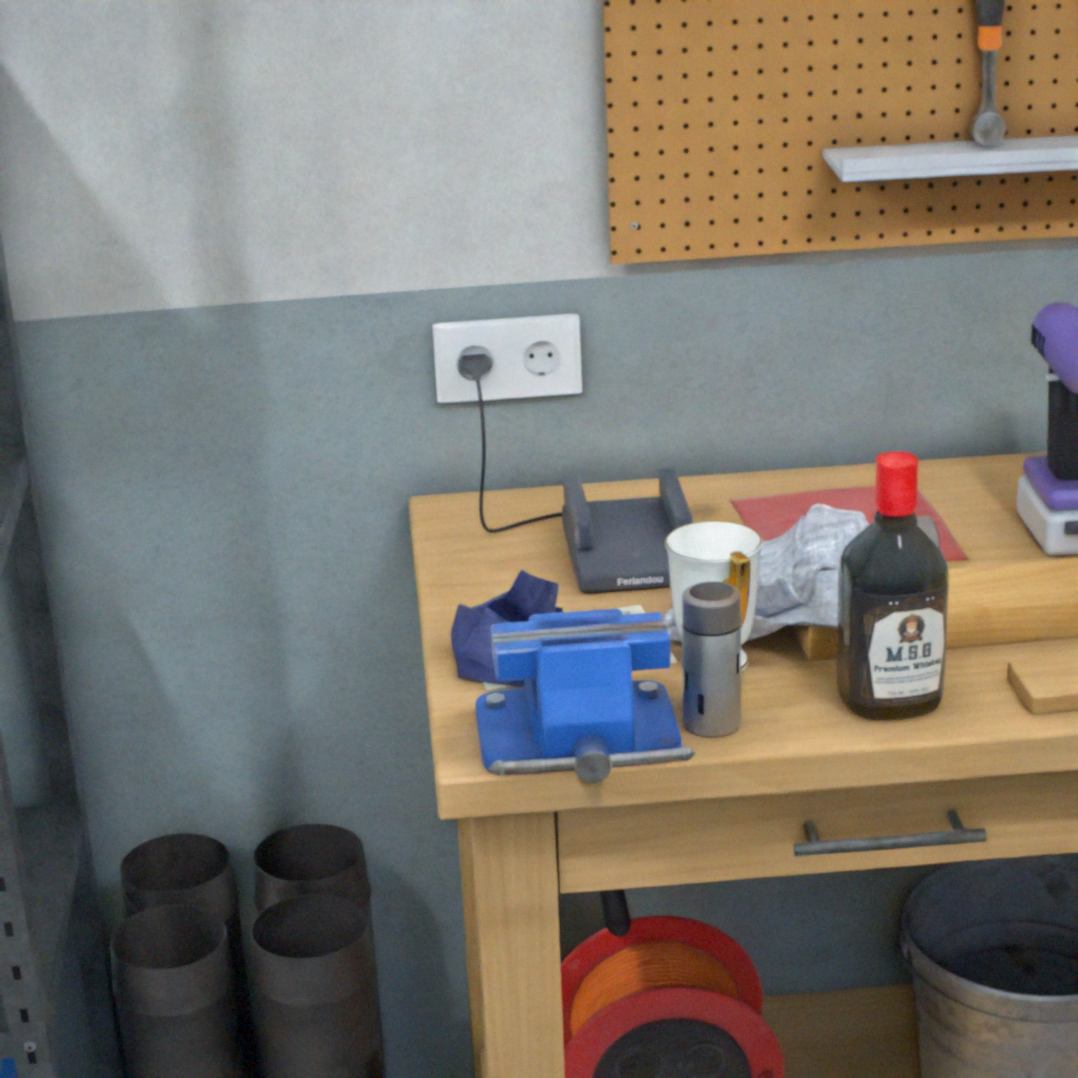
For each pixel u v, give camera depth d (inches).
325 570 99.38
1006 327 95.73
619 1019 91.64
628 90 89.26
